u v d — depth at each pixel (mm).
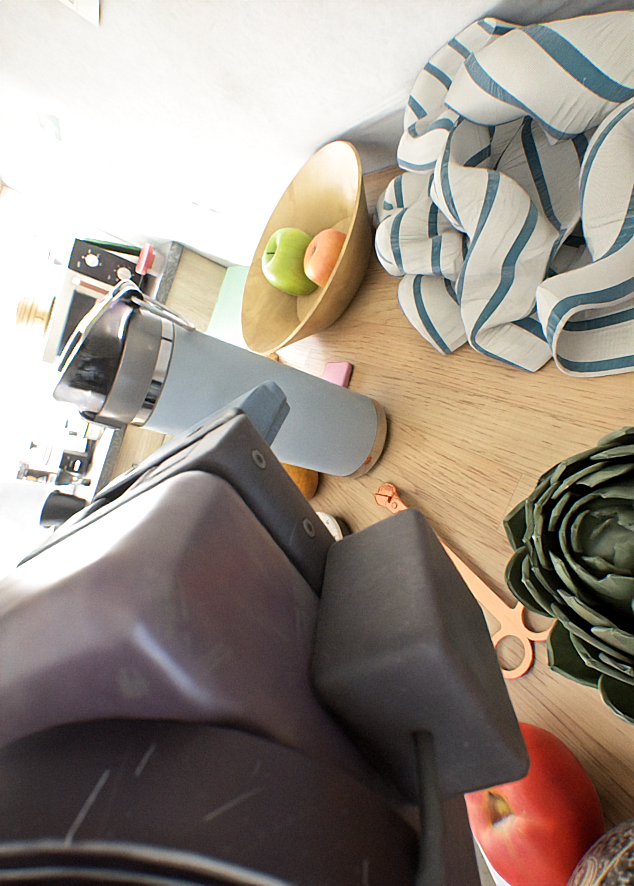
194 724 50
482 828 208
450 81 357
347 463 389
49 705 52
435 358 381
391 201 394
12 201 1721
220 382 309
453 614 68
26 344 1874
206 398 306
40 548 89
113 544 54
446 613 65
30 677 50
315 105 459
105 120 709
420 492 360
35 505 2074
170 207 1078
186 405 302
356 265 464
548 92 251
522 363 303
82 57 549
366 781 65
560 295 248
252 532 70
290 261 530
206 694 51
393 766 67
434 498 346
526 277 280
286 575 73
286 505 88
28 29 536
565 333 280
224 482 72
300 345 587
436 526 339
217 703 51
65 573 54
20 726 53
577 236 291
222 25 399
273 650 60
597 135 237
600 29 235
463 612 75
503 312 295
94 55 533
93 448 1863
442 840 52
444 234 338
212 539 60
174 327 303
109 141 794
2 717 53
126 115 660
